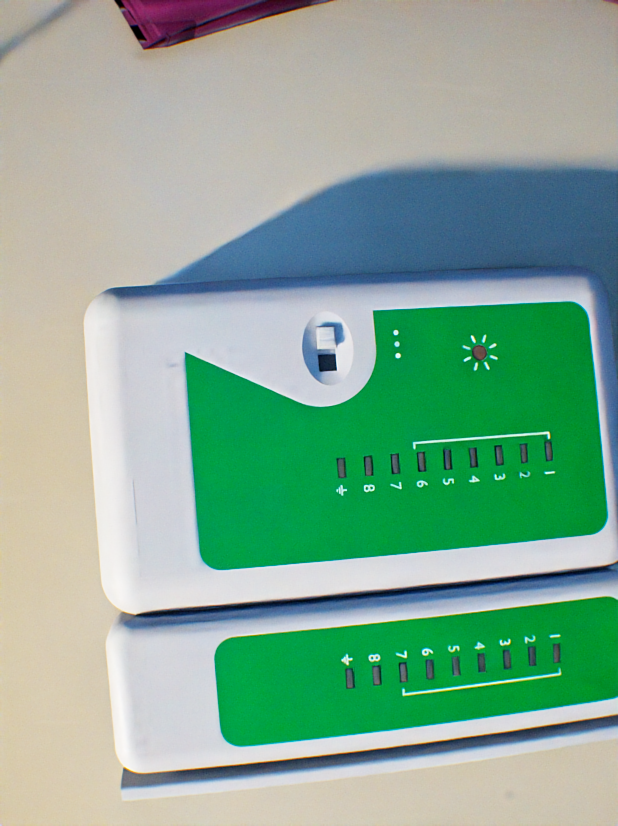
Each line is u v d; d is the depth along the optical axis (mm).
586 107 230
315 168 220
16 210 211
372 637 187
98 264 212
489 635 190
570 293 198
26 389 208
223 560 185
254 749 183
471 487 192
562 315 197
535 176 227
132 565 183
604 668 193
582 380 197
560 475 195
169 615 187
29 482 207
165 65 217
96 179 213
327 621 187
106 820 204
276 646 185
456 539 191
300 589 188
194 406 186
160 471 184
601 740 199
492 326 195
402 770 193
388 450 190
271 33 221
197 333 187
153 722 181
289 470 188
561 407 196
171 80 217
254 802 208
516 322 196
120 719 181
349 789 211
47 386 209
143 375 185
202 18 207
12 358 208
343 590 190
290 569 186
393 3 226
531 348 196
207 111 218
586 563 197
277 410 188
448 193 224
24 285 210
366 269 220
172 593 184
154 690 181
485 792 215
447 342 194
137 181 215
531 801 216
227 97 219
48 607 206
